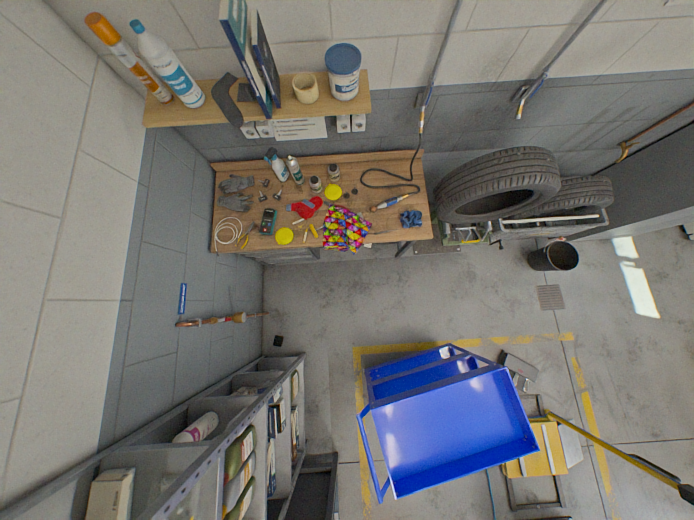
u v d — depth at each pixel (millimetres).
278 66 870
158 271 976
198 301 1216
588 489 1740
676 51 916
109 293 774
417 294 2076
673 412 1845
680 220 1635
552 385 1899
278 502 1421
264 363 1852
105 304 759
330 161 1397
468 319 2023
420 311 2043
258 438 1039
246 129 1102
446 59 886
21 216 577
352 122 1103
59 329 637
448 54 868
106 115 804
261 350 1978
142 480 688
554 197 1500
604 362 1933
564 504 1703
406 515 1719
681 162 1374
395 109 1104
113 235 800
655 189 1497
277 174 1322
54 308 629
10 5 583
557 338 1979
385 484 1103
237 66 860
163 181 1036
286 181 1399
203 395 1182
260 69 733
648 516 1699
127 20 705
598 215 1760
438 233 2187
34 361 583
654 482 1745
